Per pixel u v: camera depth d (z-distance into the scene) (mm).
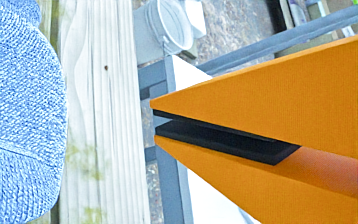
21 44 239
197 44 2447
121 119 349
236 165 81
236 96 76
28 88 236
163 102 93
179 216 540
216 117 82
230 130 82
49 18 309
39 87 245
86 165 299
